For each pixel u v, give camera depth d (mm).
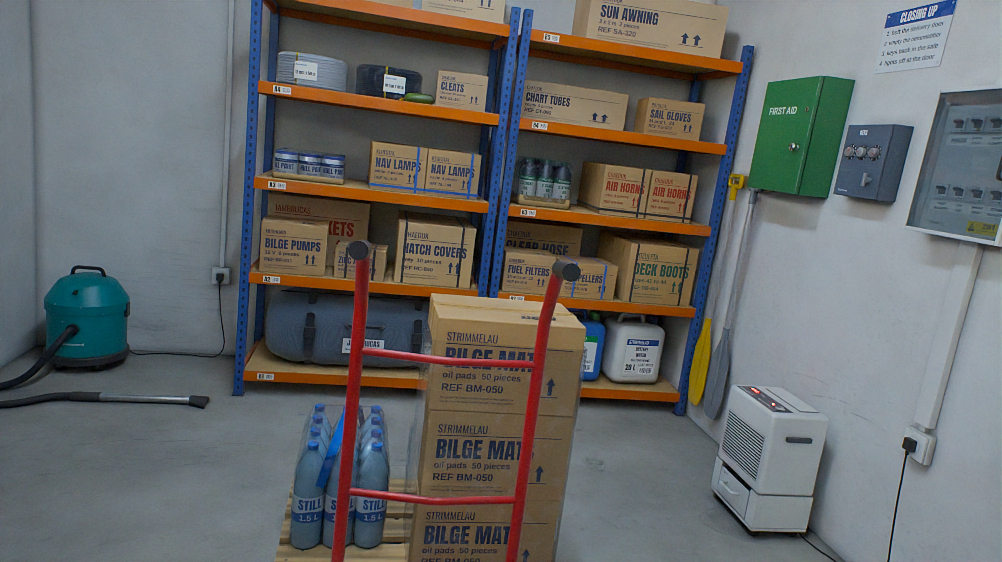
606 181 3376
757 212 3191
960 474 2045
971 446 2017
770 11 3244
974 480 2000
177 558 2023
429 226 3230
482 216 3748
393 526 2068
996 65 2050
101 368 3288
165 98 3396
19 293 3317
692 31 3327
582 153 3841
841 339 2571
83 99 3334
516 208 3254
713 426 3414
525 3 3609
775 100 2870
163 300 3601
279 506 2344
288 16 3369
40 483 2325
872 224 2468
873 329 2420
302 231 3127
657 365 3676
